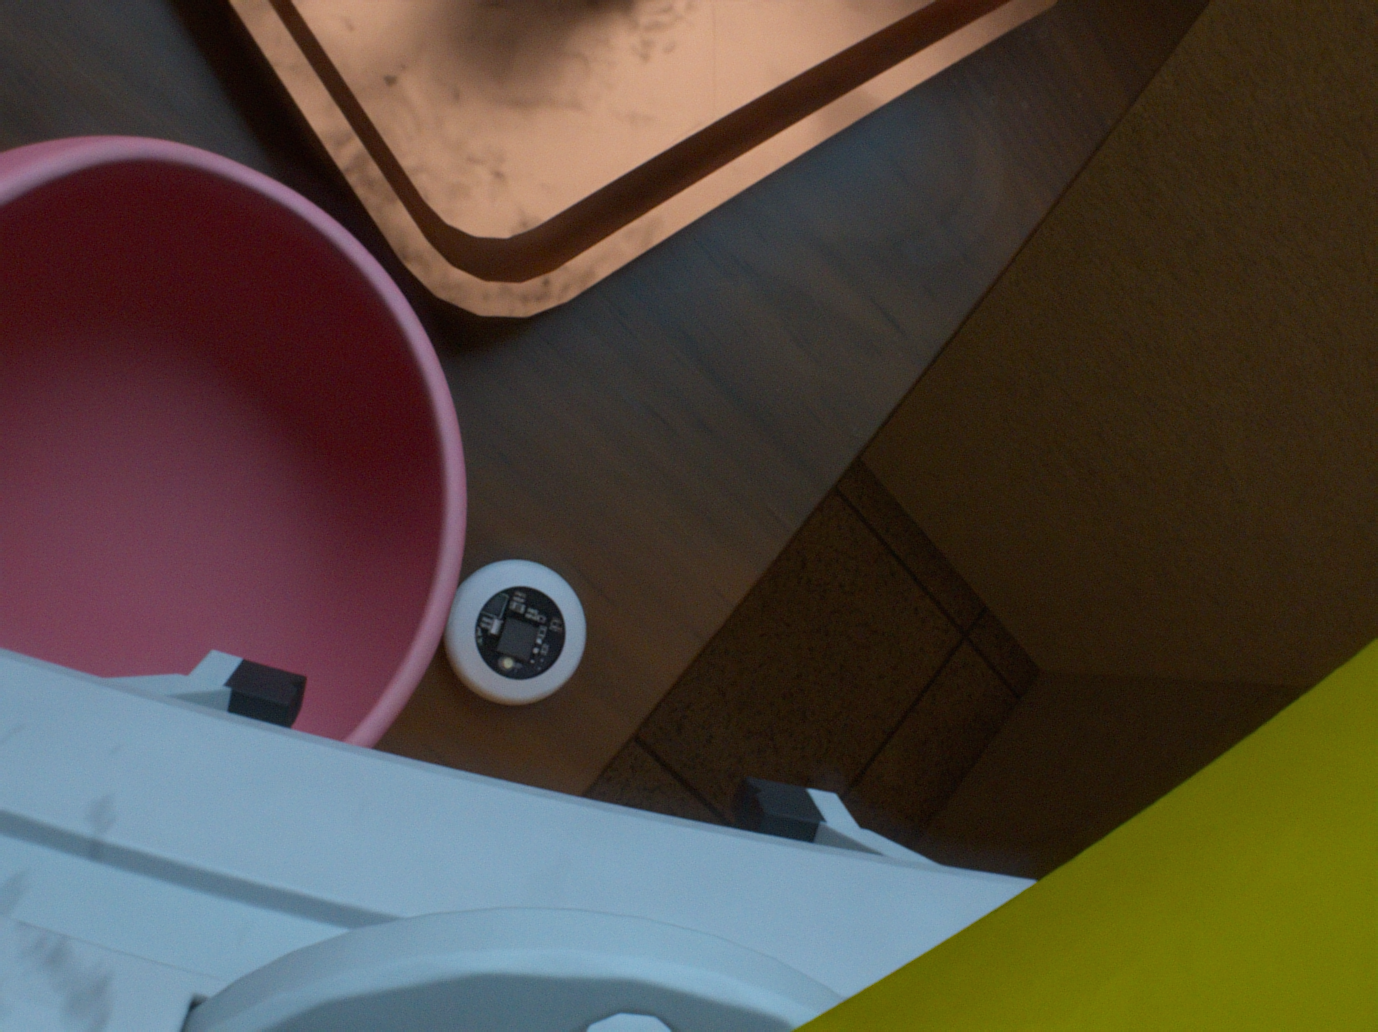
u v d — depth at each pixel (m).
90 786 0.096
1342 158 0.566
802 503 0.306
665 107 0.297
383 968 0.066
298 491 0.246
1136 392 0.824
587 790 0.279
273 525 0.244
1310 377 0.696
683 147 0.296
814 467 0.308
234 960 0.082
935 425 1.035
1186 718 1.018
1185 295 0.723
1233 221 0.651
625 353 0.289
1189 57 0.588
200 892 0.090
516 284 0.258
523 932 0.069
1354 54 0.516
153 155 0.184
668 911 0.107
